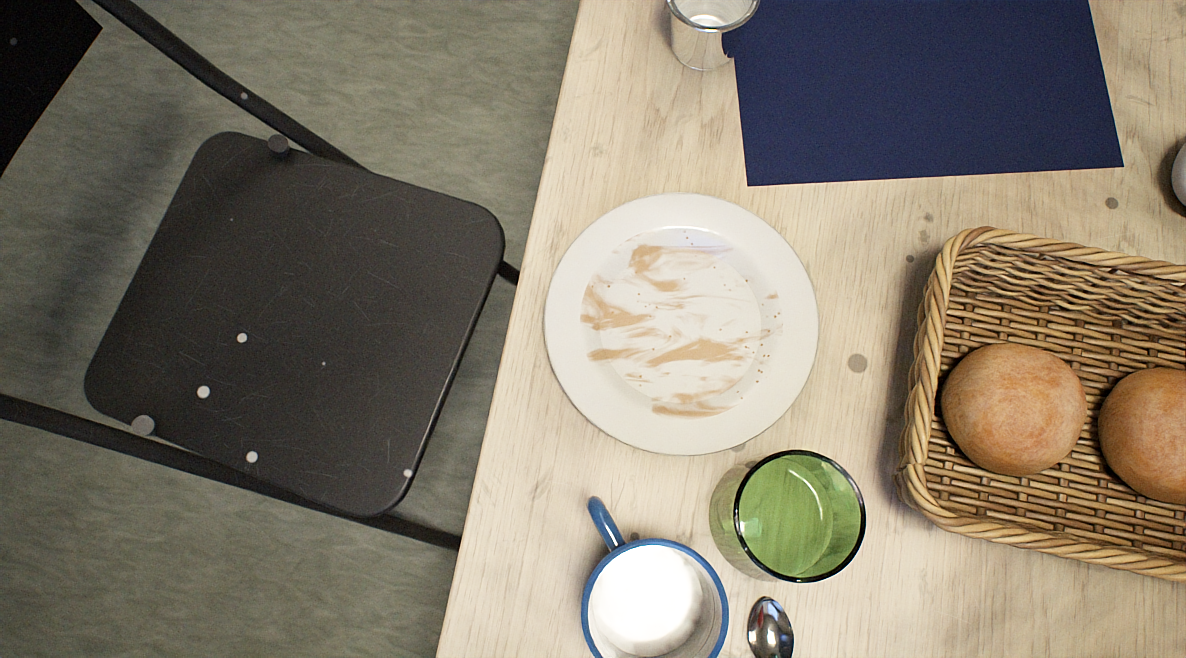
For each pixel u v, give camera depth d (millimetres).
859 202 616
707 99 638
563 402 586
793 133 630
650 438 562
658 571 553
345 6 1517
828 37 648
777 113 634
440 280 917
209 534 1305
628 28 653
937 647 544
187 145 1460
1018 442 521
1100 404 578
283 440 880
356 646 1263
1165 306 553
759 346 586
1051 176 618
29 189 1446
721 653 546
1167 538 550
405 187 943
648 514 568
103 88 1489
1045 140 624
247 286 920
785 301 584
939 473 563
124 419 889
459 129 1456
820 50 645
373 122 1462
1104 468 563
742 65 643
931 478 564
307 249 929
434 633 1265
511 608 555
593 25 654
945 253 523
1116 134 624
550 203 621
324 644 1264
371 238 930
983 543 559
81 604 1284
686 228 598
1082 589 550
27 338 1384
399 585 1282
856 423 579
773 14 653
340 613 1274
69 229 1428
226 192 946
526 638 551
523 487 573
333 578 1286
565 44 1490
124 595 1286
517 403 587
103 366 902
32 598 1288
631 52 648
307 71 1488
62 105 1482
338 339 904
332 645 1264
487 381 1353
